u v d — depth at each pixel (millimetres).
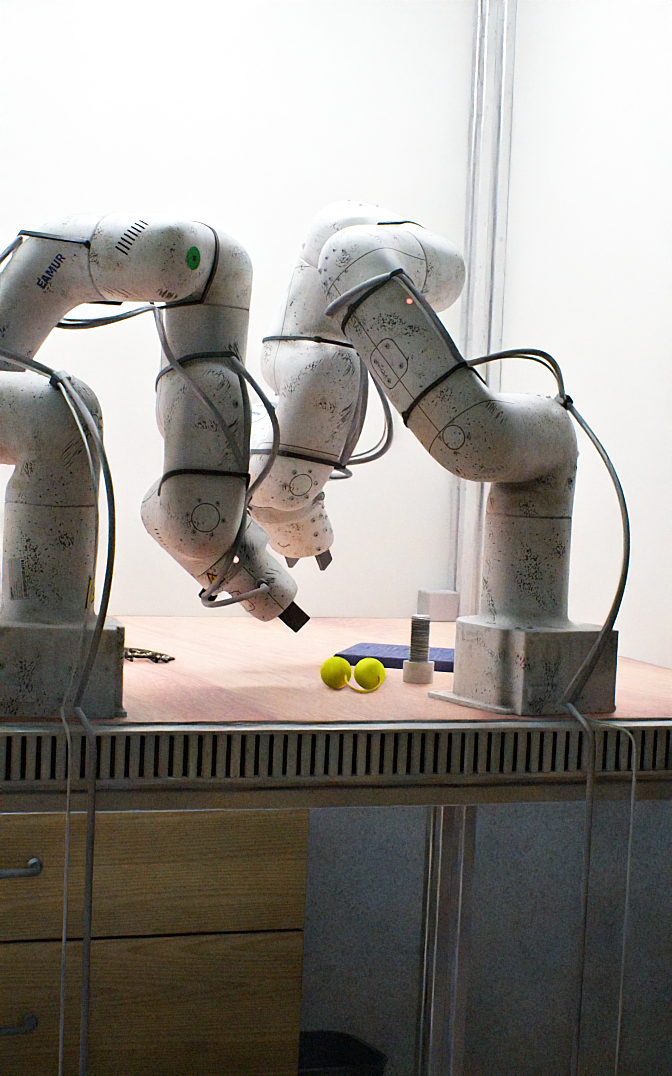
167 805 2152
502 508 2321
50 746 2070
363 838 3784
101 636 2125
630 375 2797
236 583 2341
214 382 2286
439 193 3109
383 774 2181
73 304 2322
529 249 3043
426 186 3102
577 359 2919
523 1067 3921
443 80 3100
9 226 2918
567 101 2953
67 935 3154
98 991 3175
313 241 2437
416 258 2342
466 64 3109
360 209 2428
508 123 3092
